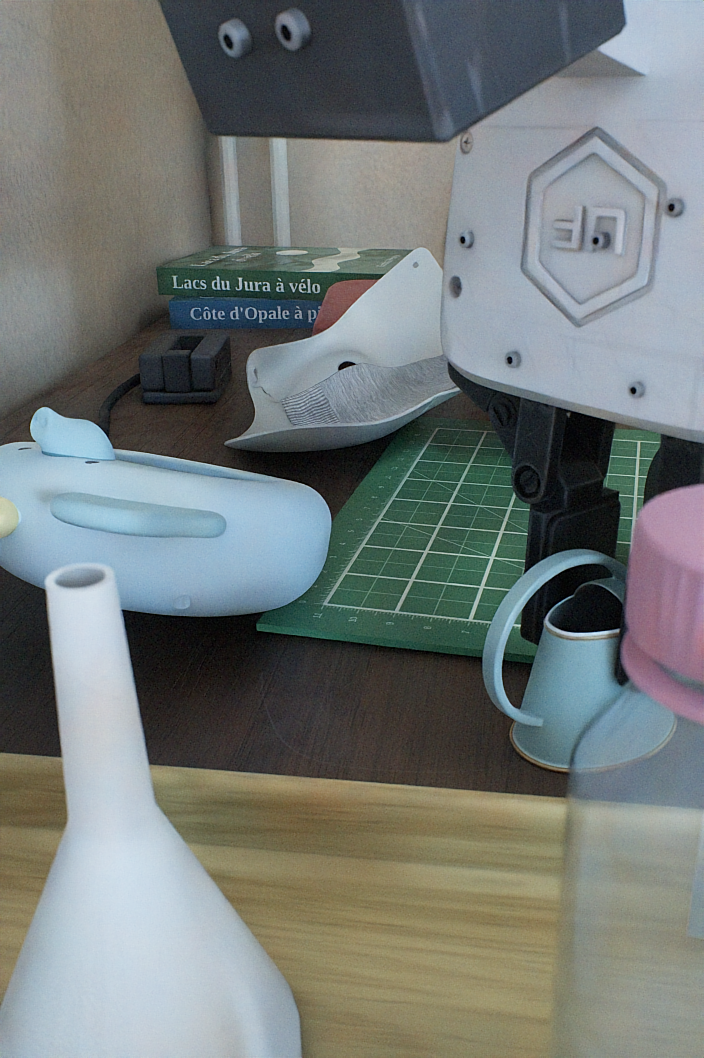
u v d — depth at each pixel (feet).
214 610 1.040
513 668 1.063
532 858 0.745
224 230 3.360
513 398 0.928
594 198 0.743
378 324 1.935
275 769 0.913
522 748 0.923
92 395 2.040
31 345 2.154
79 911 0.522
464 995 0.663
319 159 3.228
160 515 0.904
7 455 1.063
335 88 0.533
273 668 1.071
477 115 0.506
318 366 1.861
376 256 2.717
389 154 3.191
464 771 0.905
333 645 1.113
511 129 0.786
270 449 1.599
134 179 2.682
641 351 0.737
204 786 0.769
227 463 1.657
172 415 1.905
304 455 1.686
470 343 0.866
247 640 1.126
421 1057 0.621
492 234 0.823
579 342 0.776
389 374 1.860
